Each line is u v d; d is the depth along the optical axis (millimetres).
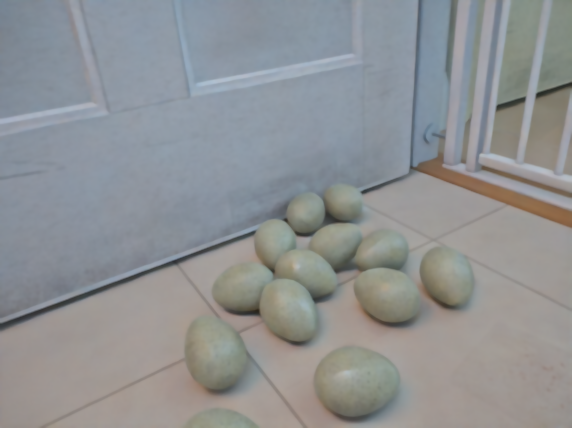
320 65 673
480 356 467
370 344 493
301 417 418
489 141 807
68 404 452
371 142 780
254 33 599
